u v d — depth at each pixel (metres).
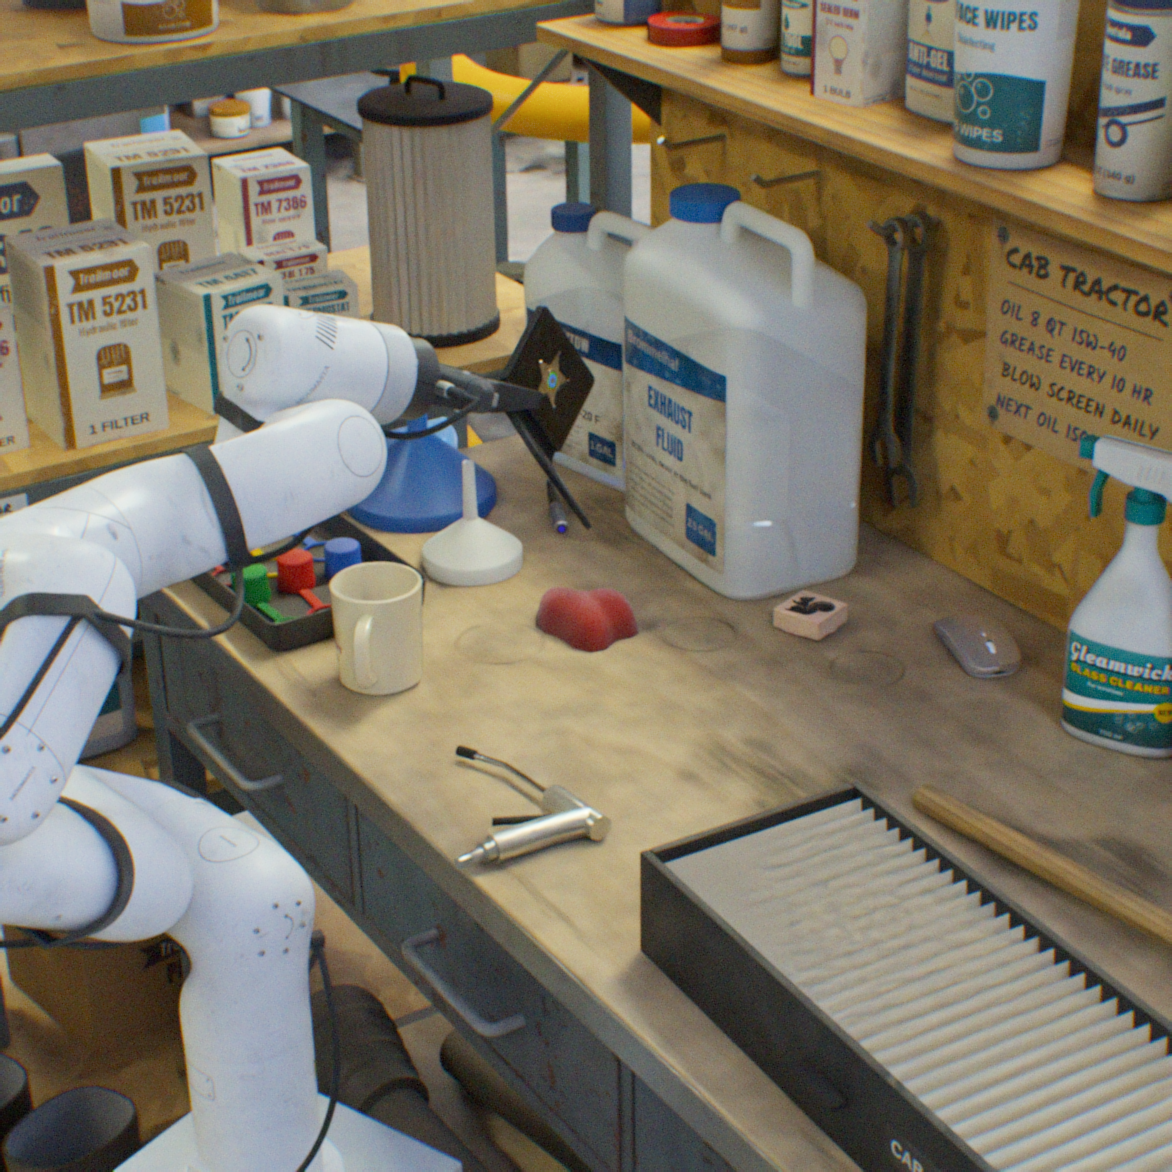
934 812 1.854
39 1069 2.840
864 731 1.996
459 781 1.936
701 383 2.150
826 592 2.234
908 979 1.558
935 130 2.013
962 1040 1.485
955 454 2.219
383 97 2.563
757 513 2.169
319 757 2.013
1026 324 2.081
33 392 2.418
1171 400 1.949
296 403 1.648
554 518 2.367
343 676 2.077
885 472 2.269
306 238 2.697
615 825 1.870
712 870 1.676
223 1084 1.679
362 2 2.406
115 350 2.359
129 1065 2.844
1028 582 2.175
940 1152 1.403
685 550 2.255
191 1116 1.855
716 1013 1.628
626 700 2.053
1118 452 1.862
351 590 2.091
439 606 2.223
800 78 2.180
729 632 2.164
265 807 2.234
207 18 2.279
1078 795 1.898
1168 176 1.812
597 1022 1.673
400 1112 2.480
